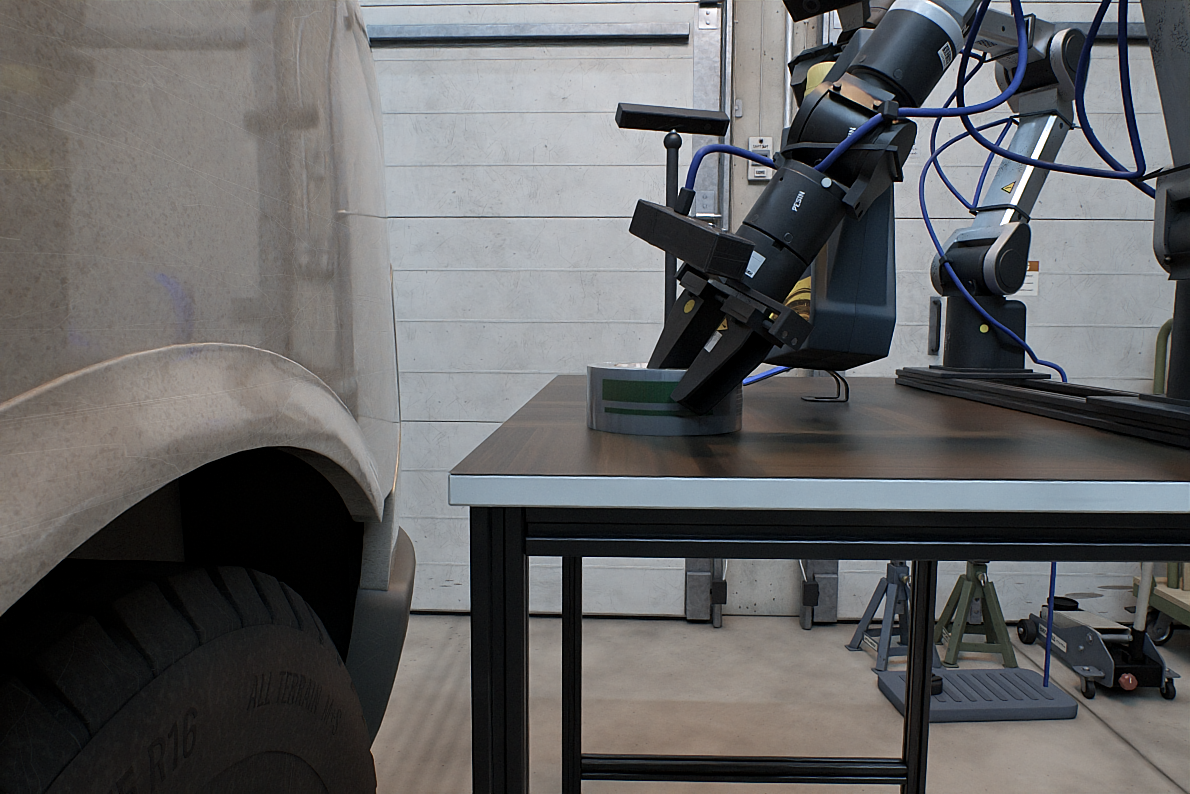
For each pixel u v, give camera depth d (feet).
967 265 3.246
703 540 1.512
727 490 1.467
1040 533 1.517
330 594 2.984
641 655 7.465
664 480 1.468
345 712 2.287
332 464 1.953
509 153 7.948
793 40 7.923
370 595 2.886
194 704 1.486
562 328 8.084
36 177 0.984
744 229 1.920
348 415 2.135
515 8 7.819
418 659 7.336
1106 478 1.464
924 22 1.804
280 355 1.688
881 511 1.498
